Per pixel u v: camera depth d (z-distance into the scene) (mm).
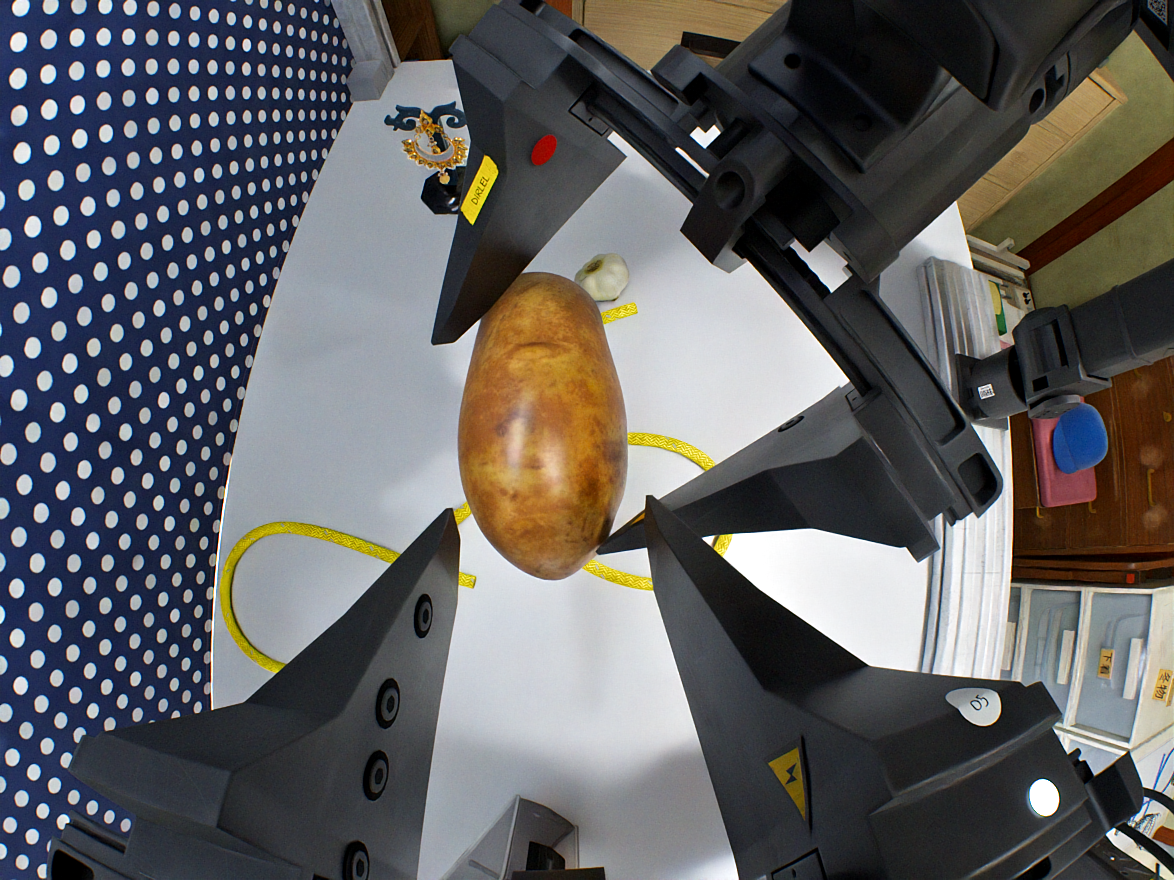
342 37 391
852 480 75
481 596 369
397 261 420
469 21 970
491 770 342
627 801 340
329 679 58
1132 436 800
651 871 325
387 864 56
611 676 360
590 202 438
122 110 176
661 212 438
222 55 243
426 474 385
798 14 54
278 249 405
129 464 255
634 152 452
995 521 363
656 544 96
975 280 410
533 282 144
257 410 390
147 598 271
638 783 343
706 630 74
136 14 146
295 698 54
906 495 75
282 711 50
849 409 94
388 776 62
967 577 352
